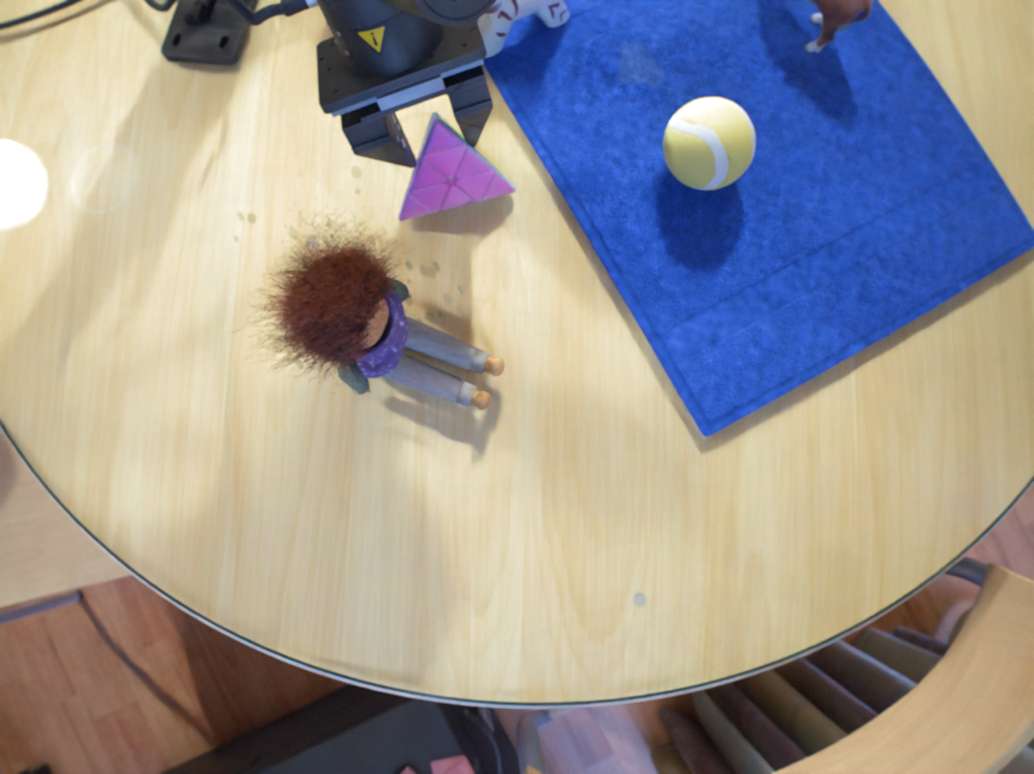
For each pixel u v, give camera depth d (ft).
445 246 1.631
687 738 3.280
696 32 1.634
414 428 1.576
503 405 1.571
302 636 1.526
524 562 1.521
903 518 1.484
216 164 1.696
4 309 1.680
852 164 1.566
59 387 1.641
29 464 1.619
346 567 1.542
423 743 2.814
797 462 1.516
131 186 1.703
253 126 1.704
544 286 1.604
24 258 1.696
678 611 1.487
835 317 1.519
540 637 1.497
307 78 1.714
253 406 1.604
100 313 1.660
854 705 2.675
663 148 1.493
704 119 1.380
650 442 1.541
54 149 1.736
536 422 1.561
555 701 1.476
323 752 2.831
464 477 1.554
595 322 1.585
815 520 1.496
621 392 1.560
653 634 1.484
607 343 1.577
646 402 1.553
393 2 0.868
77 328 1.659
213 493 1.582
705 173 1.426
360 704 3.194
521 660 1.492
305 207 1.665
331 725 3.049
